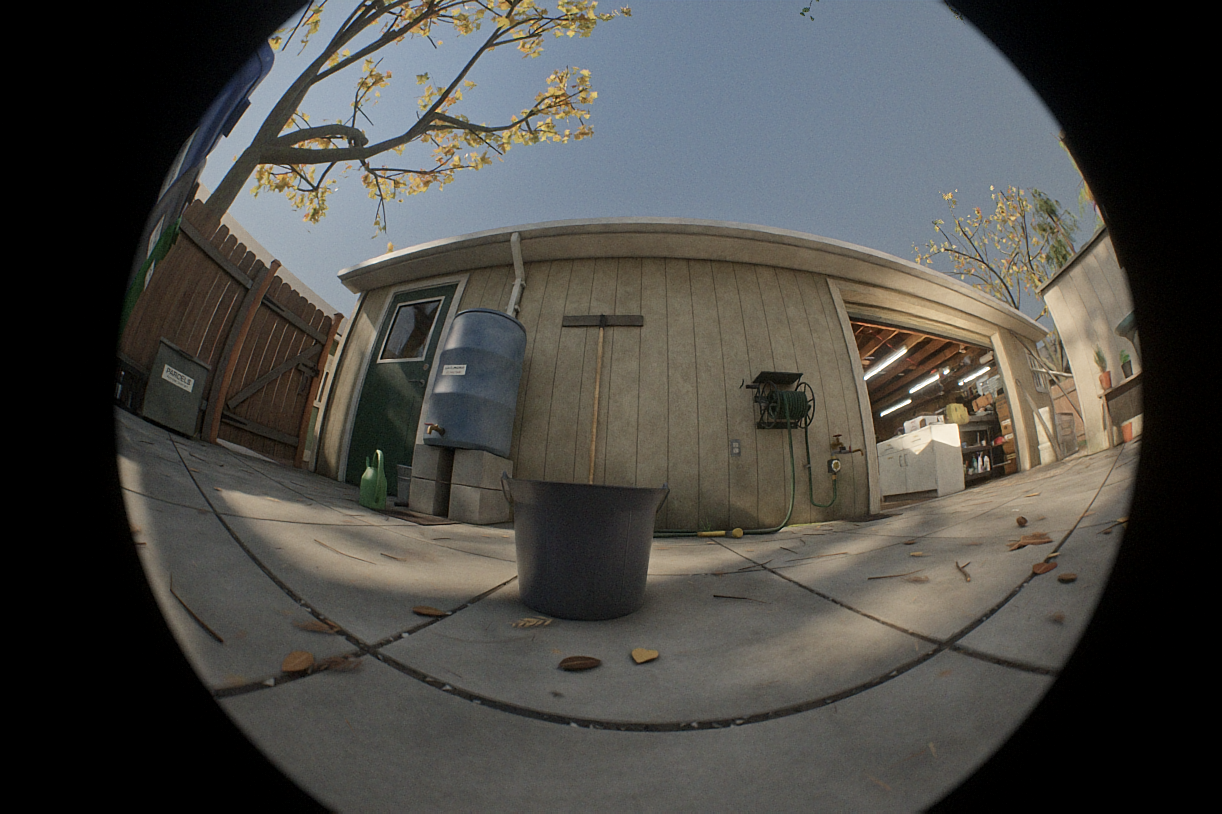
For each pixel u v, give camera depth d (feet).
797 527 5.455
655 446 6.573
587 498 1.446
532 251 8.046
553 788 0.246
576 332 7.562
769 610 1.357
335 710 0.216
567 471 6.478
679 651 0.988
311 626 0.473
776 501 6.035
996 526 1.402
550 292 8.030
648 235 7.450
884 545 2.347
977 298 6.623
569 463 6.532
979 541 1.282
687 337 7.380
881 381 14.908
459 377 5.149
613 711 0.576
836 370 6.940
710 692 0.661
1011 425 6.412
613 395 6.984
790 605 1.376
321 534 1.531
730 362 7.122
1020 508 1.487
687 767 0.327
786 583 1.828
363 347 7.966
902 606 0.909
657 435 6.648
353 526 2.182
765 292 7.766
